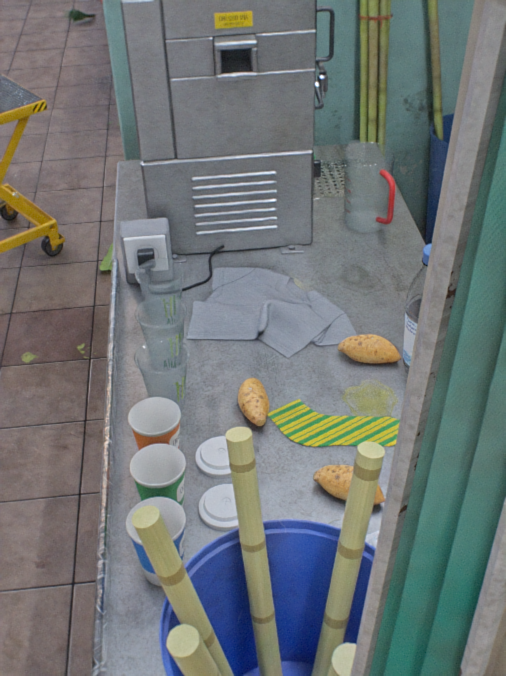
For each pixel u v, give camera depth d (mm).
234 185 1795
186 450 1434
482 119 264
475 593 357
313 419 1479
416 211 3239
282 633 1094
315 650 1103
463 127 270
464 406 318
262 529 955
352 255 1878
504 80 261
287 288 1785
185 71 1637
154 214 1824
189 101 1675
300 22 1601
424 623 400
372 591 419
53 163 4008
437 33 2695
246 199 1824
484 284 285
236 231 1866
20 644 2052
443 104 2977
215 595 1006
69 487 2437
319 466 1396
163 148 1731
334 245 1912
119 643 1157
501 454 310
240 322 1696
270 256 1885
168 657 877
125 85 2768
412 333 1485
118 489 1371
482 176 281
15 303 3144
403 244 1906
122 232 1746
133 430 1329
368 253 1882
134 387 1562
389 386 1542
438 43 2713
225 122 1710
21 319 3066
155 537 819
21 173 3942
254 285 1783
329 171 2180
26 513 2367
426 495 348
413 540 395
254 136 1735
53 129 4299
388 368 1580
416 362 330
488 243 275
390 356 1563
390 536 390
